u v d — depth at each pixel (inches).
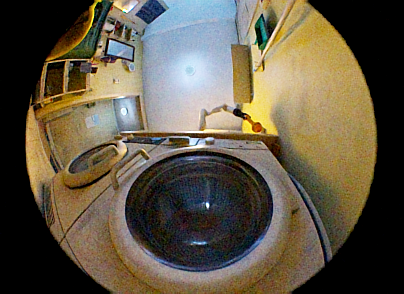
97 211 5.20
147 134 28.62
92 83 28.88
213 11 34.61
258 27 14.71
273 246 2.60
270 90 22.98
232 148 18.32
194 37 49.60
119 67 43.82
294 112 13.83
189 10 35.90
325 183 5.59
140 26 37.73
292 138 14.96
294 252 1.99
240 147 18.21
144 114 81.37
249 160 11.28
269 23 10.11
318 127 7.98
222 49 51.06
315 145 8.67
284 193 5.98
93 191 7.34
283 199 5.43
